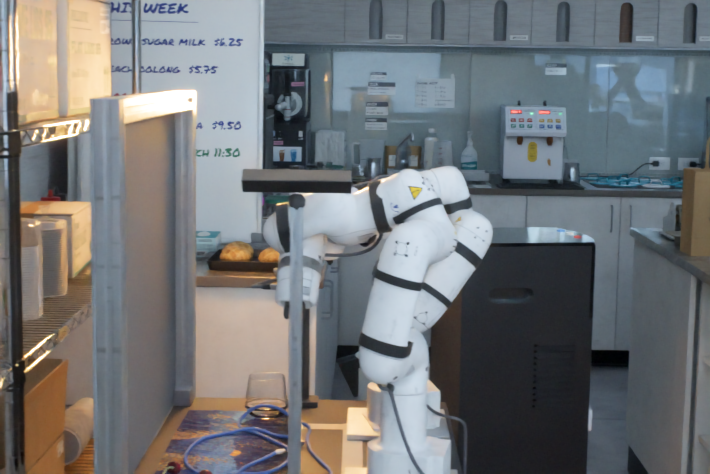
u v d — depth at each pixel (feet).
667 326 13.739
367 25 21.793
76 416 9.959
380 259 6.728
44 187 13.802
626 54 23.135
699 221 13.158
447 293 8.141
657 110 23.261
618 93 23.232
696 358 13.432
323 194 7.054
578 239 10.830
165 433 8.422
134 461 7.614
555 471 10.889
